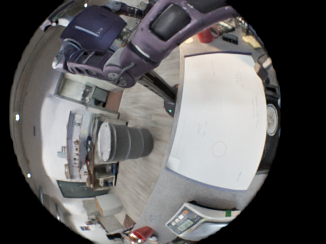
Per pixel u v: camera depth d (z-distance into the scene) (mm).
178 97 300
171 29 62
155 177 1263
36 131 750
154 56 103
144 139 1368
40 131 866
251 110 97
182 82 299
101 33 218
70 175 1384
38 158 628
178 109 290
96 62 178
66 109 1485
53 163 1039
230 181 90
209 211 64
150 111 1750
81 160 1758
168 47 81
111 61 146
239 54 110
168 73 1626
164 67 1747
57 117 1300
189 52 292
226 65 165
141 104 2009
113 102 3344
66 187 1116
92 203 1508
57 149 1239
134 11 289
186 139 239
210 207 80
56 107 1265
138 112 2019
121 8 210
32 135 608
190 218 80
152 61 120
